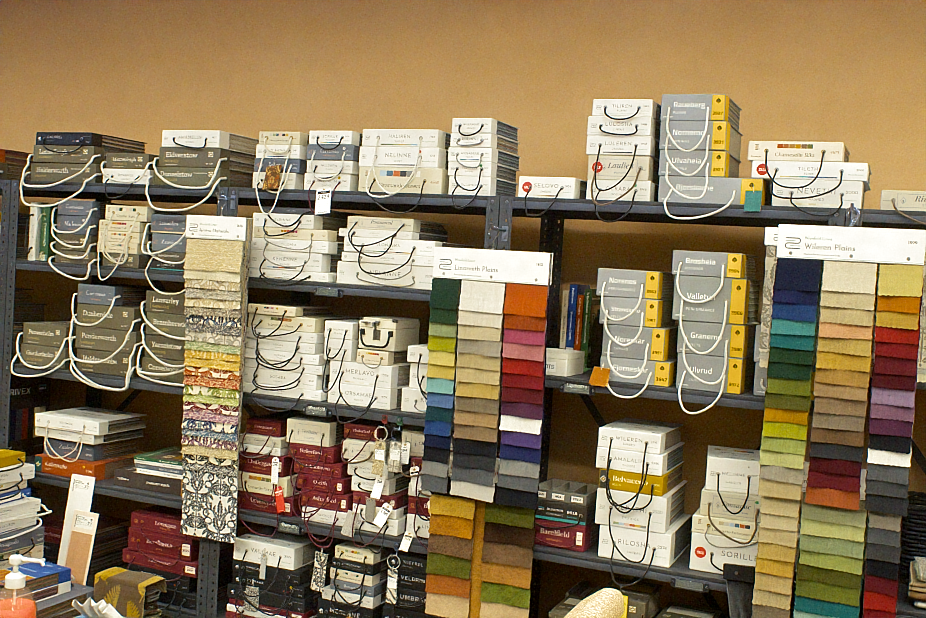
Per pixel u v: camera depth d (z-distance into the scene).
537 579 3.426
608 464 2.863
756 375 2.743
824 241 2.524
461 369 2.934
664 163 2.812
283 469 3.296
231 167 3.441
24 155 3.901
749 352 2.866
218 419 3.286
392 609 3.143
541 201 2.928
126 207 3.521
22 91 4.384
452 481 2.959
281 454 3.303
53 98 4.318
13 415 3.870
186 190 3.400
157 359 3.431
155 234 3.473
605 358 2.880
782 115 3.191
